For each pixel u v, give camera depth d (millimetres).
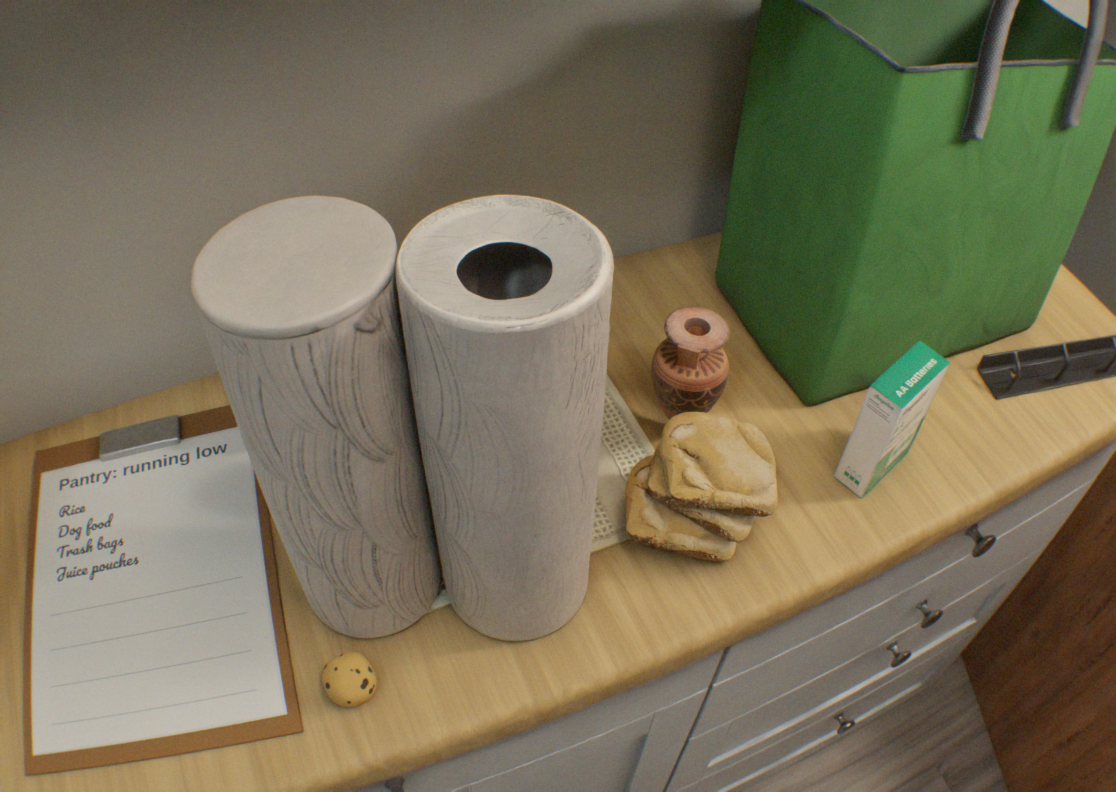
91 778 507
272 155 647
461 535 509
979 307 745
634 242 882
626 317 826
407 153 700
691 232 905
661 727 802
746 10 724
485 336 377
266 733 542
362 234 418
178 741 532
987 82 536
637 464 652
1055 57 669
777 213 703
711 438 613
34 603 596
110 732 530
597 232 421
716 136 822
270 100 612
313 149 660
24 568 621
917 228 624
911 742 1420
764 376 776
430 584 594
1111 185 1707
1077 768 1124
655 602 622
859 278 640
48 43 495
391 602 563
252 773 524
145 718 540
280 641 591
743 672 783
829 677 958
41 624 583
